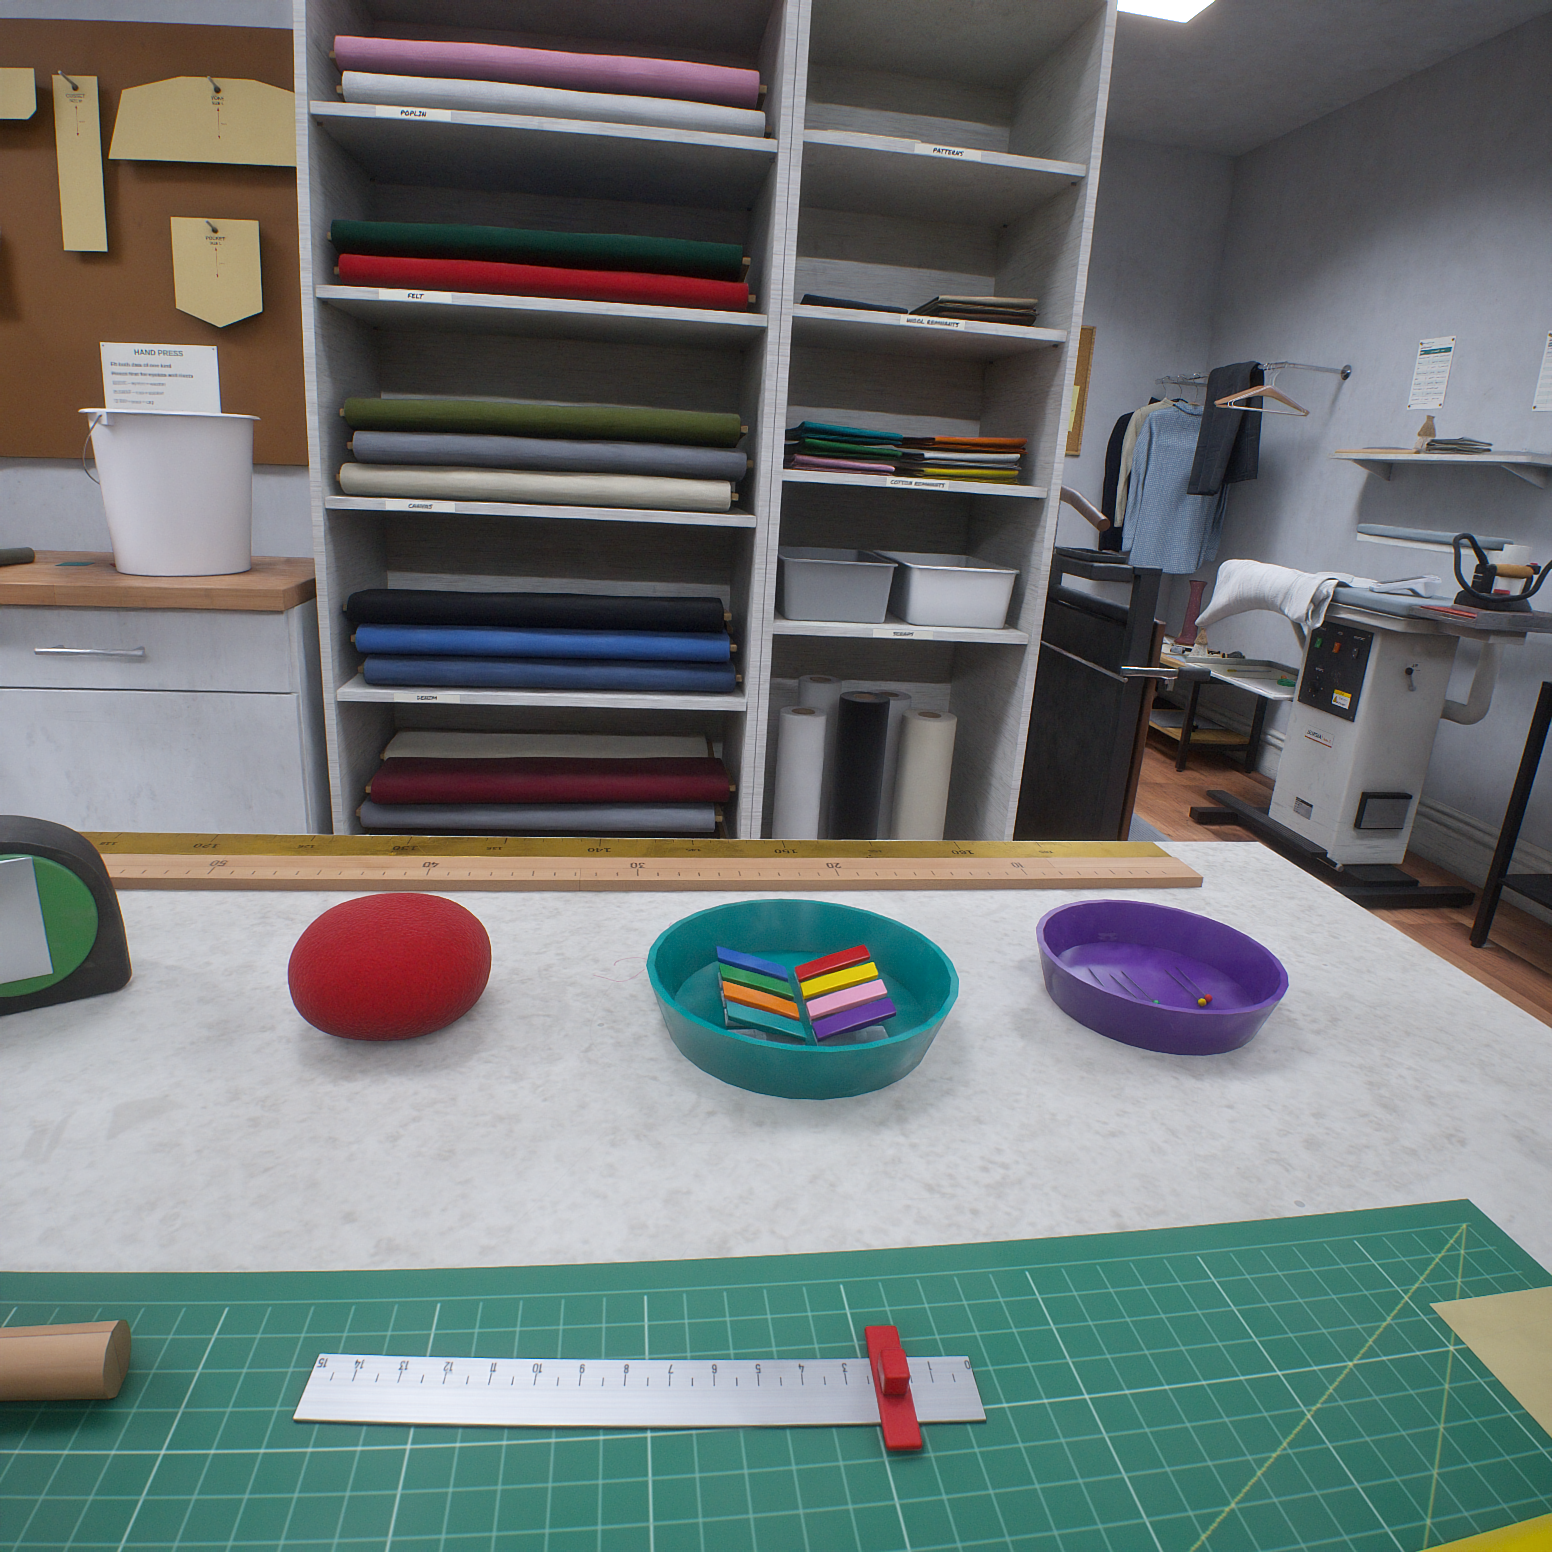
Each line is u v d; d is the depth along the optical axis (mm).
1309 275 3902
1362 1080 351
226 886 446
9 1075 304
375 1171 278
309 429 1507
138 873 442
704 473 1653
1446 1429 209
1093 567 1684
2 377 1771
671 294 1542
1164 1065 356
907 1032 324
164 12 1642
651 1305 236
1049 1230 272
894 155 1527
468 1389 209
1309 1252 263
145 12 1637
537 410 1576
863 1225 271
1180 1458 203
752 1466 197
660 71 1443
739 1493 191
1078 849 564
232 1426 196
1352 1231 272
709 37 1712
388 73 1417
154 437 1500
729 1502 189
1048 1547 183
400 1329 224
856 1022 347
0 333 1748
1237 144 4216
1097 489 4772
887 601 1773
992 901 489
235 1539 173
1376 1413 214
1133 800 1870
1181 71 3520
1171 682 1755
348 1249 249
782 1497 191
